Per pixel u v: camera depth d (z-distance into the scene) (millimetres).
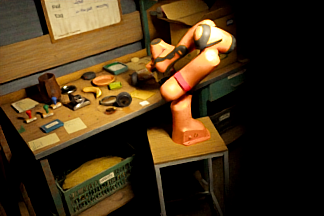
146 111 2000
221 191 2549
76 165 2516
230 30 2322
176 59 1763
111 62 2650
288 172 2650
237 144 3066
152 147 1871
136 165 2500
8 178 2043
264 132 3187
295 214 2270
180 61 2354
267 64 2584
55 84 2148
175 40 2310
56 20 2330
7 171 1970
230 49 1574
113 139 2654
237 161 2847
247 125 2890
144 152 2520
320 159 2744
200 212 2386
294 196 2416
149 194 2613
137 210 2475
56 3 2293
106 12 2531
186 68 1634
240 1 2336
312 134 3067
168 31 2858
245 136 3165
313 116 3337
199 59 1561
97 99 2158
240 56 2548
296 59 2800
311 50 3252
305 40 2763
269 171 2687
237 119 2982
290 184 2529
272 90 3535
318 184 2495
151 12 2659
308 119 3299
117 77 2460
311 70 3568
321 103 3545
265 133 3171
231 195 2499
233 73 2381
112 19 2578
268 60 2575
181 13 2354
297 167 2690
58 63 2449
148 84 2276
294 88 3561
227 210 1982
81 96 2231
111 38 2638
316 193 2417
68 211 2148
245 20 2433
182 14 2354
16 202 2042
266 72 2610
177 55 1742
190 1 2431
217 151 1774
